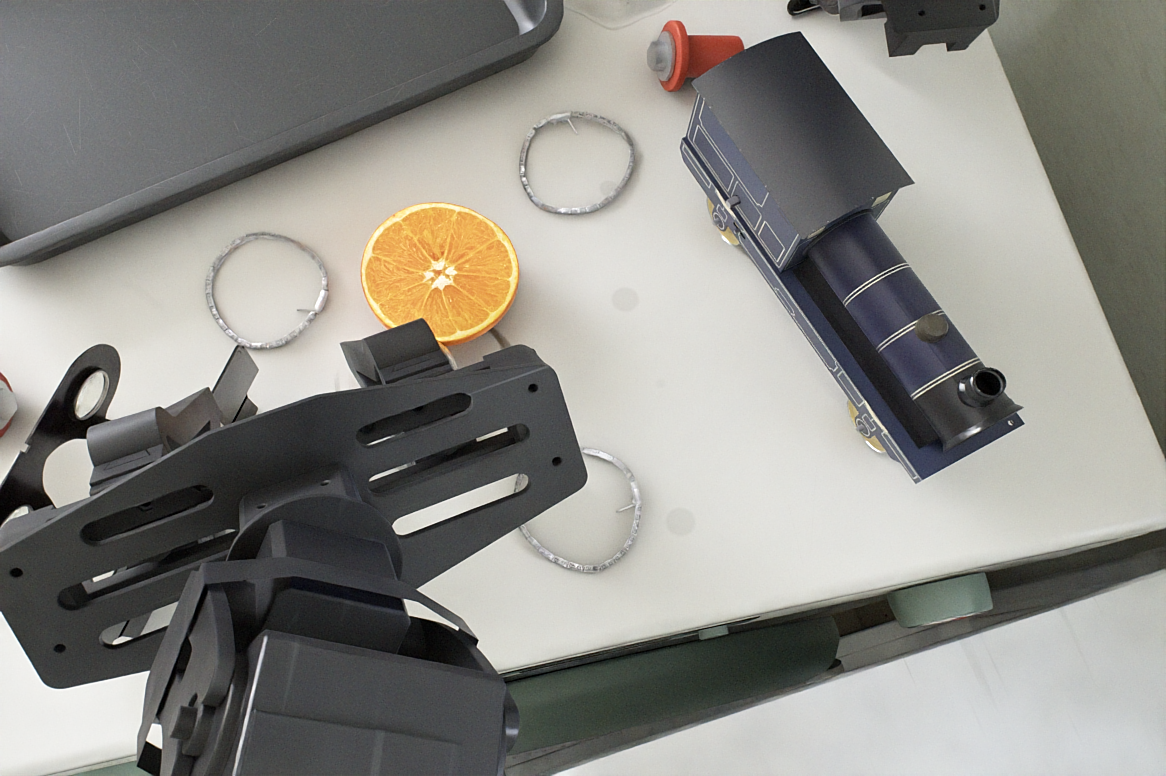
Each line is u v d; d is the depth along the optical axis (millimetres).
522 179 541
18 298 514
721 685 668
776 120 460
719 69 469
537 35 535
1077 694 544
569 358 515
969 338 526
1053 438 511
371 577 230
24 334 508
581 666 640
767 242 491
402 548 297
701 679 659
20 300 514
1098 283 905
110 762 482
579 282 528
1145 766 534
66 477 488
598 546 487
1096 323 531
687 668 654
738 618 487
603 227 538
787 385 515
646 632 477
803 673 727
